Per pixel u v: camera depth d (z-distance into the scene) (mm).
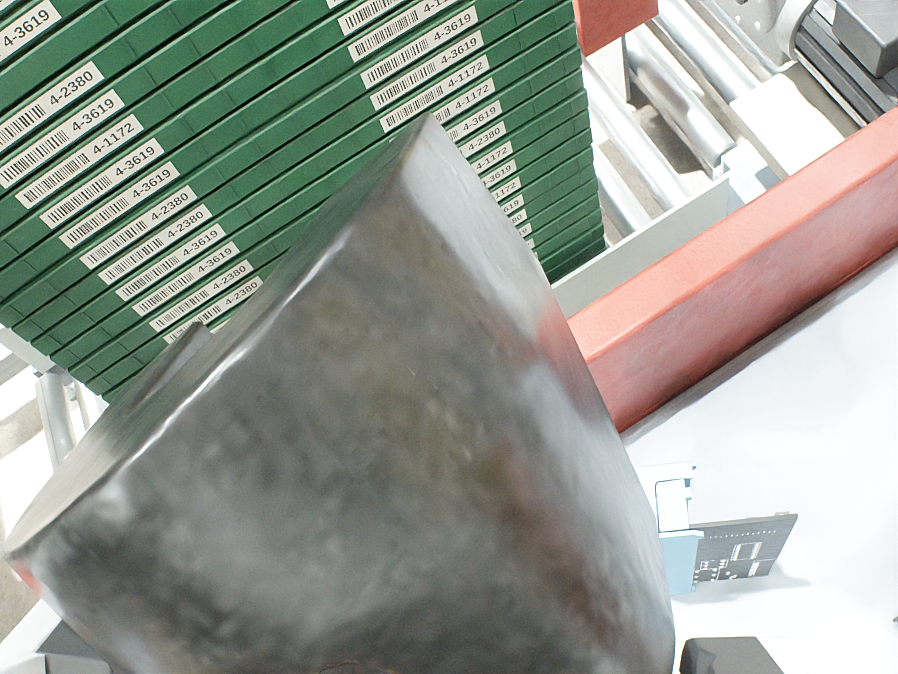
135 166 687
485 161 891
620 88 1649
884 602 374
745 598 392
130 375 883
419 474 74
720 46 1662
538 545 82
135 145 673
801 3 1040
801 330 436
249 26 650
